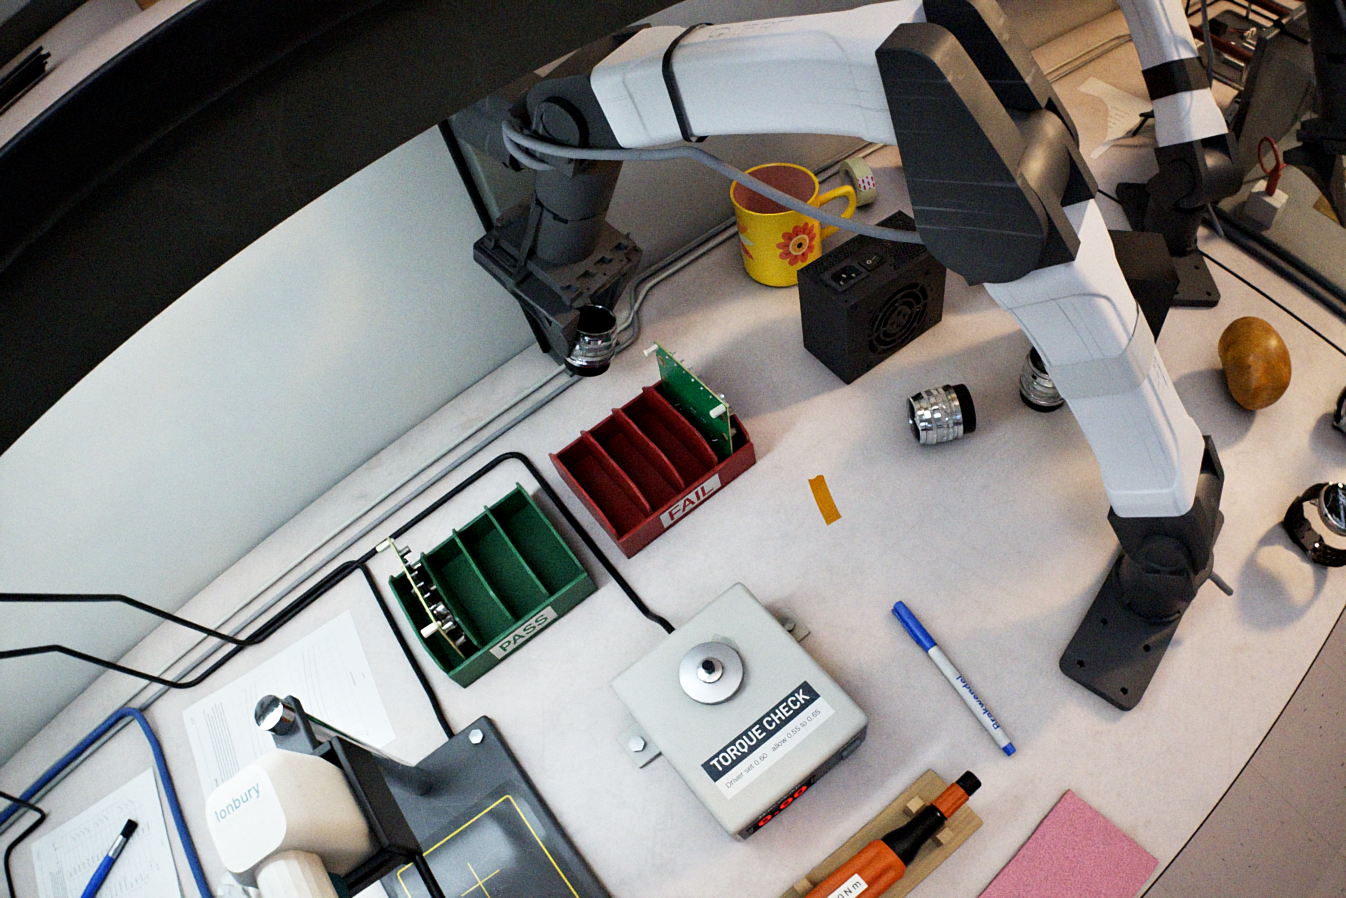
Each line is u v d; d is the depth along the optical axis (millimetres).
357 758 358
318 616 648
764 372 721
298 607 648
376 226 601
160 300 212
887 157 885
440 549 635
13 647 552
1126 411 386
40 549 531
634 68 376
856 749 517
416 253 645
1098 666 506
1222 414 613
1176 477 398
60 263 179
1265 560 529
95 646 630
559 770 541
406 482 715
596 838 508
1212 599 523
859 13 319
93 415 512
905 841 432
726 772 471
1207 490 427
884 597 579
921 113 292
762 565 611
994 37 303
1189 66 582
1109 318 350
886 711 529
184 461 602
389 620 627
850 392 693
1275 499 556
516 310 761
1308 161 454
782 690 496
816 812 496
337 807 313
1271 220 699
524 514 670
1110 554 563
